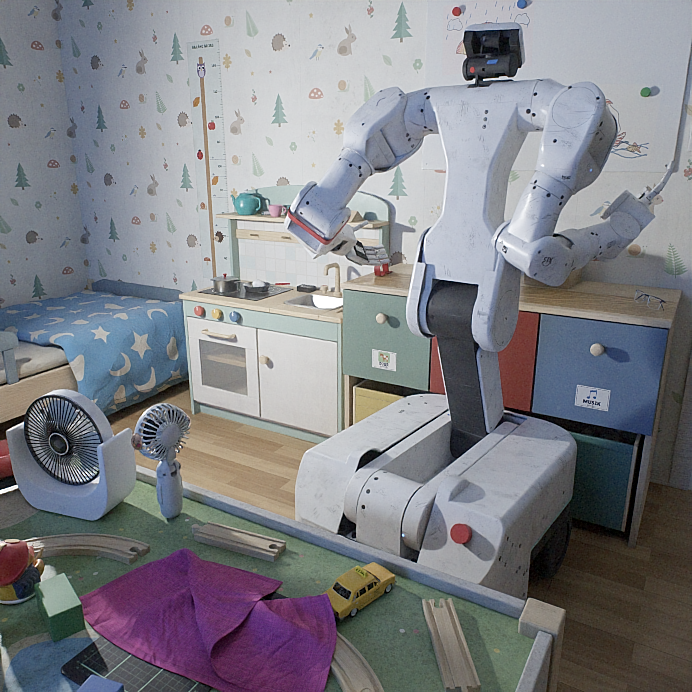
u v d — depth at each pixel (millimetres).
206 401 2522
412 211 2246
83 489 1038
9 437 1029
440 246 1385
